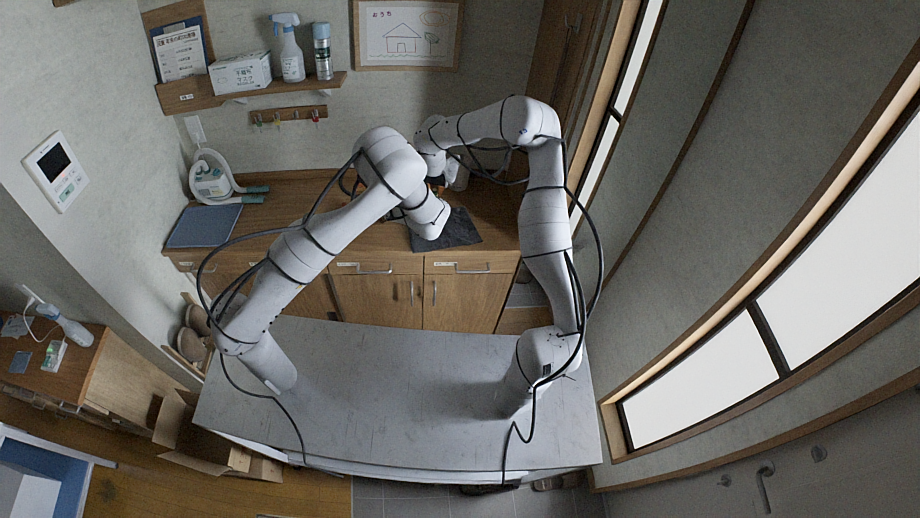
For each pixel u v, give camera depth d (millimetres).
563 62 719
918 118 250
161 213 940
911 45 203
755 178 629
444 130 734
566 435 741
